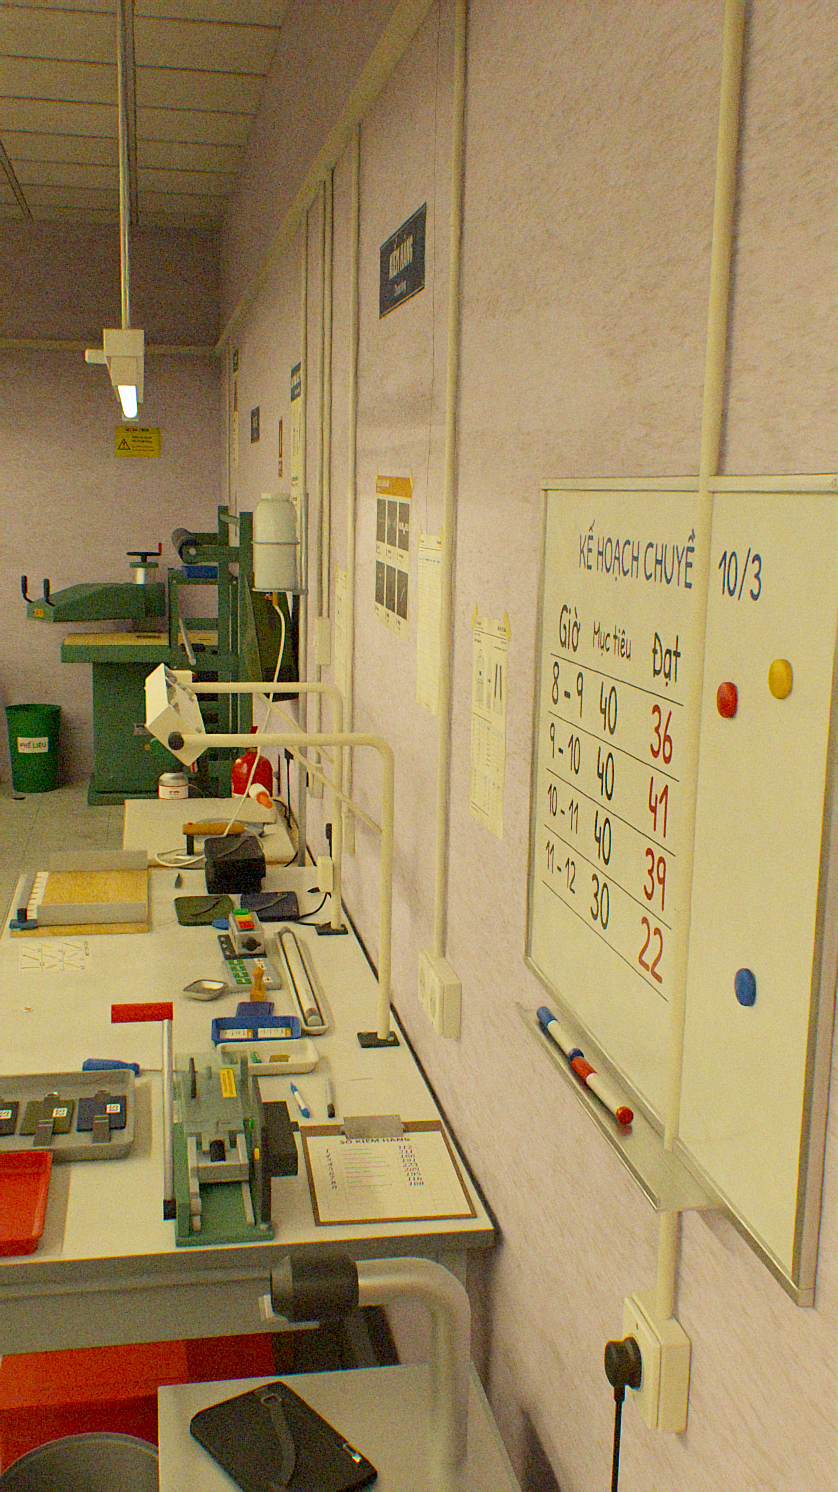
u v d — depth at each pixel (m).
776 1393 1.157
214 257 8.919
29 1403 2.531
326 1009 2.870
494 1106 2.087
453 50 2.278
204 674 9.346
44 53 5.336
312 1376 1.873
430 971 2.357
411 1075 2.556
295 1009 2.866
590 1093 1.464
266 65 5.417
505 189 1.965
